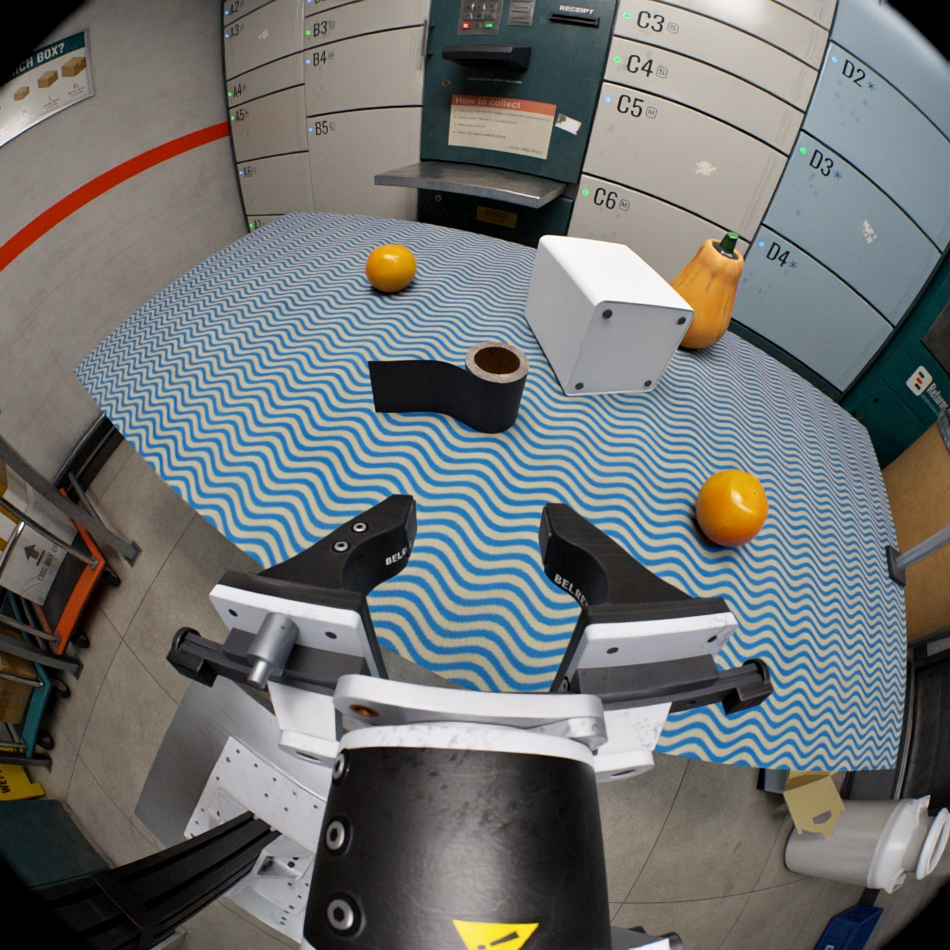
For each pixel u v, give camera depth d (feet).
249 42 1.376
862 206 1.209
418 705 0.184
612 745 0.210
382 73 1.909
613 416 1.285
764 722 0.707
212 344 1.333
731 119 1.378
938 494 1.201
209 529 3.216
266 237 2.052
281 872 0.724
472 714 0.184
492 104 2.051
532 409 1.257
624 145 2.005
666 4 0.750
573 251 1.144
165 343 1.334
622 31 1.109
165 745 1.002
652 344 1.159
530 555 0.970
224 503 0.940
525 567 0.950
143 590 2.677
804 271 2.017
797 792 1.684
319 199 3.391
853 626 0.871
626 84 1.530
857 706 0.679
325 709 0.224
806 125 1.026
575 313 1.099
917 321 1.462
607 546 0.386
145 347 1.316
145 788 0.796
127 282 2.718
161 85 1.197
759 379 1.618
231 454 1.035
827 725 0.663
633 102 1.645
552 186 2.351
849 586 0.971
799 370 2.735
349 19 1.316
